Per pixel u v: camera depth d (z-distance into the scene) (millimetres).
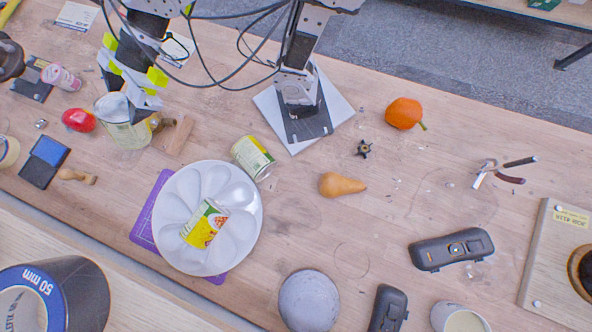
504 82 1497
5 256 296
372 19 1688
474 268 517
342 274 542
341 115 603
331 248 556
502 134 569
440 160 572
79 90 725
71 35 774
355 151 598
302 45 347
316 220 573
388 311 482
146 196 631
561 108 1429
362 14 1705
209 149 640
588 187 527
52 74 662
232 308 552
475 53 1557
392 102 554
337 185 521
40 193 666
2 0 840
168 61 710
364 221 561
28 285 233
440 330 461
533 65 1501
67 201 652
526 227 523
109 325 265
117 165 659
